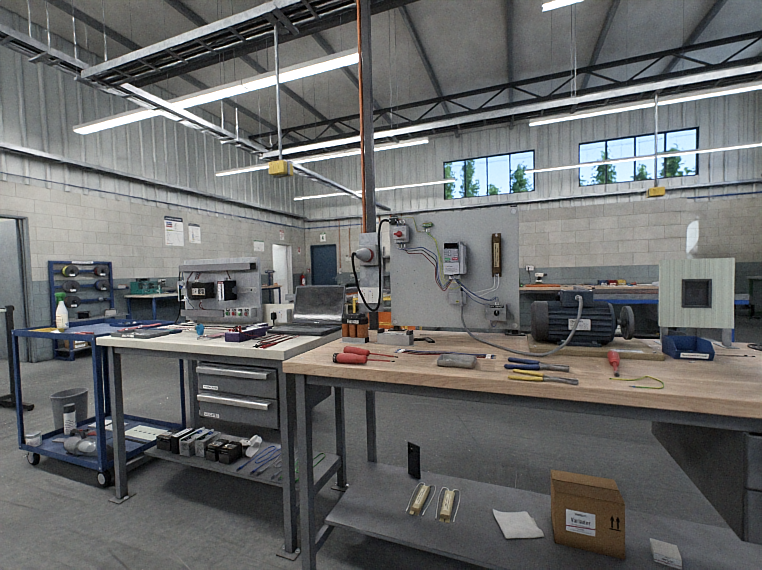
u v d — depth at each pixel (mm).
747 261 7790
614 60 6550
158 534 1669
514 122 9218
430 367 1140
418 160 10350
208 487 2026
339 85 7164
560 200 9031
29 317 5189
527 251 6139
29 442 2292
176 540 1628
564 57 6412
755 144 6353
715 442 962
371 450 1907
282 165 2342
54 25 5280
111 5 4919
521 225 6155
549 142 9062
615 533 1239
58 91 5498
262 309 2193
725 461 918
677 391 871
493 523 1422
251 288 2157
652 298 3325
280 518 1754
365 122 1852
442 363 1141
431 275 1751
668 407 858
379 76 6871
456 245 1571
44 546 1615
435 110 8401
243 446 2111
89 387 3946
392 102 7946
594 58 6298
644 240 5522
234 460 1955
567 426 2678
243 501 1893
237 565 1479
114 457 1933
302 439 1299
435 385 1066
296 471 1821
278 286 9326
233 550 1559
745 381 932
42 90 5288
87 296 5837
